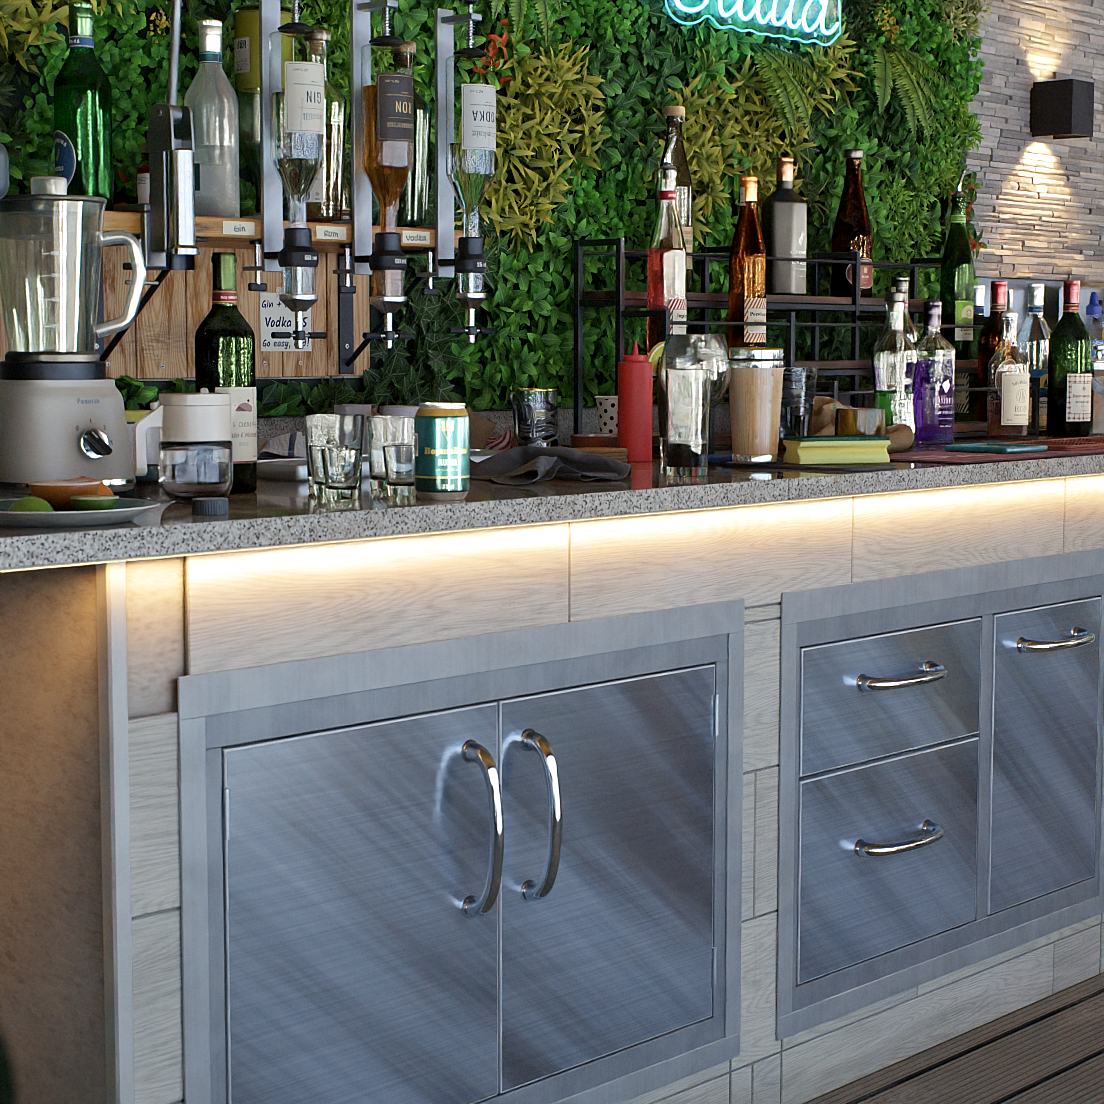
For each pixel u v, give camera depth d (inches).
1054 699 142.50
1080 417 170.37
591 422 155.29
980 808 136.54
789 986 122.20
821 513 121.77
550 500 103.24
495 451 131.20
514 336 147.05
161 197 111.52
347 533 93.75
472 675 101.71
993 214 192.92
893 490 124.93
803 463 126.89
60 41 118.20
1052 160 200.04
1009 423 164.06
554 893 106.98
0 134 116.12
